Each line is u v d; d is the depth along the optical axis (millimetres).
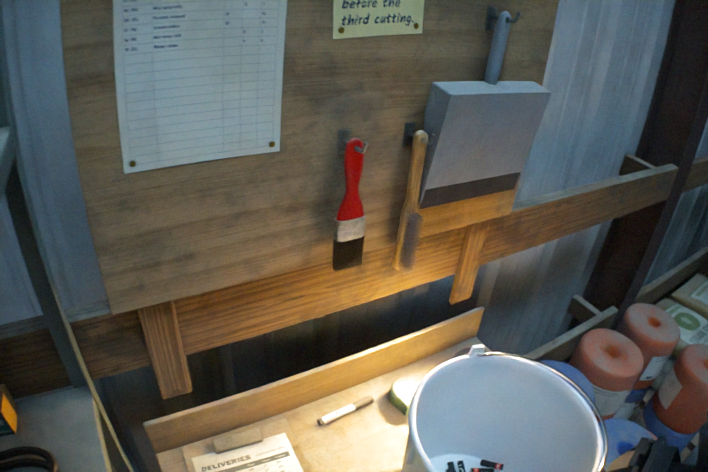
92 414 641
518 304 1791
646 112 1623
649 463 440
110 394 1013
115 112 515
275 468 854
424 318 1484
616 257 1977
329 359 1367
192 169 608
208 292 762
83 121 498
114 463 806
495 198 978
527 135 847
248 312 829
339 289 920
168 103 545
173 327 738
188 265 677
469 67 765
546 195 1192
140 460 1170
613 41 1307
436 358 1161
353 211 734
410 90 728
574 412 723
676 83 1549
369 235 840
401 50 681
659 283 2135
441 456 906
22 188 472
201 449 868
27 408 619
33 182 719
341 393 1041
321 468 870
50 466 520
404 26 661
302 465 869
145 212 600
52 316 601
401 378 1096
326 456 896
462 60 749
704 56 1414
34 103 637
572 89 1311
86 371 666
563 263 1826
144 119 538
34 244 540
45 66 615
